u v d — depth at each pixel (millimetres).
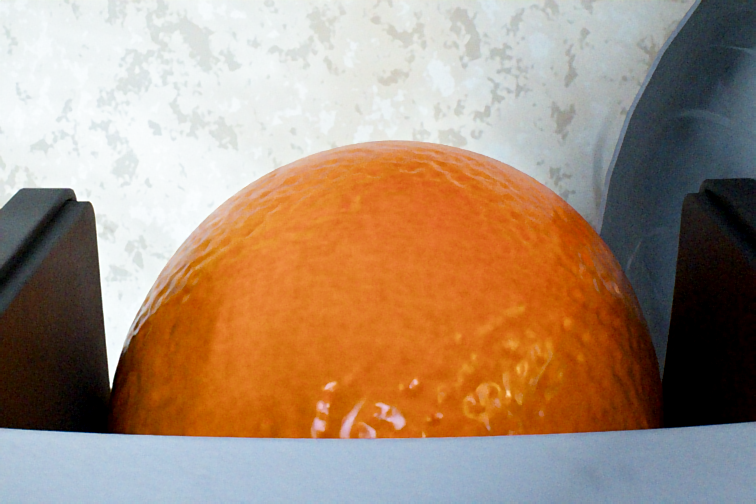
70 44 218
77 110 219
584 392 87
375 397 85
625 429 89
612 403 89
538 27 191
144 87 214
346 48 202
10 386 84
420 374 85
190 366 95
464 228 95
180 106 212
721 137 171
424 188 101
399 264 92
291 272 95
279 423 87
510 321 88
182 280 104
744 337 81
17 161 224
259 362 90
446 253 92
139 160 216
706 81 165
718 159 172
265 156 208
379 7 199
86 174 220
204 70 210
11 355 84
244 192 114
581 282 94
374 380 85
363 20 200
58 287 98
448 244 93
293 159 207
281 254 97
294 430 86
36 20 220
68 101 219
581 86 189
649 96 145
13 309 85
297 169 112
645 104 145
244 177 210
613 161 142
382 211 98
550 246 96
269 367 89
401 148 111
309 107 205
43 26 219
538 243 96
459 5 195
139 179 217
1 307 83
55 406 96
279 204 104
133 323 112
